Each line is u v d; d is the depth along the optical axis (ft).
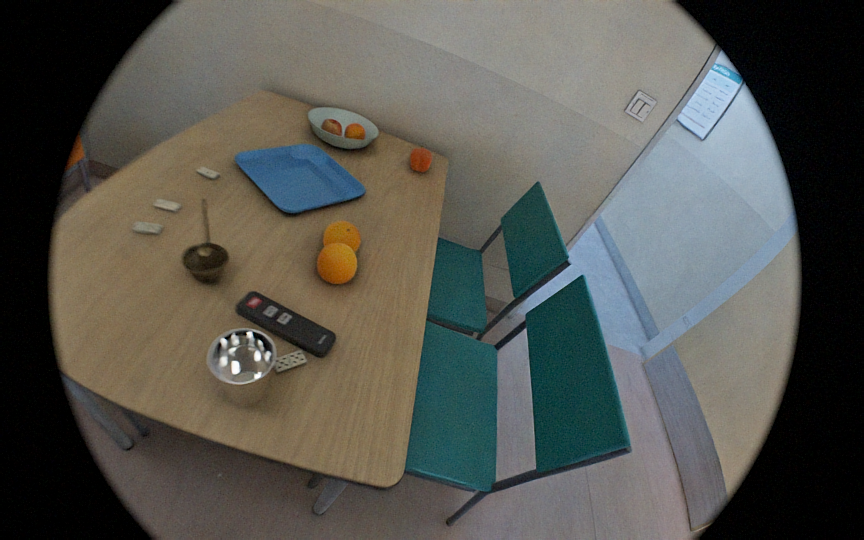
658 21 2.843
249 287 1.854
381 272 2.316
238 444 1.305
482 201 4.599
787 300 4.023
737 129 6.254
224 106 4.017
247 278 1.890
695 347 5.524
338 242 2.099
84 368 1.222
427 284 2.397
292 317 1.746
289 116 3.481
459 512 3.058
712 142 6.982
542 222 3.393
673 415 5.475
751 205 5.640
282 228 2.272
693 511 4.315
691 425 5.058
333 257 1.929
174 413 1.284
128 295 1.540
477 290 4.063
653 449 5.145
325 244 2.158
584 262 8.798
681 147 8.002
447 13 3.134
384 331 1.978
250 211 2.275
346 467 1.401
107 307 1.451
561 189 4.335
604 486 4.378
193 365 1.451
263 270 1.971
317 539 2.941
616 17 2.919
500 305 5.967
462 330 3.676
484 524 3.556
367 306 2.064
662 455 5.115
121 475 2.591
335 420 1.527
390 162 3.515
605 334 6.890
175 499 2.697
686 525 4.253
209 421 1.320
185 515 2.641
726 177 6.403
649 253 8.190
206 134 2.735
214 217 2.116
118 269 1.607
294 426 1.442
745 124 6.015
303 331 1.713
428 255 2.637
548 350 2.589
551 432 2.134
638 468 4.778
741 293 4.933
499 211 4.676
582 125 3.740
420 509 3.462
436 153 4.121
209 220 2.083
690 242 7.003
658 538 3.998
